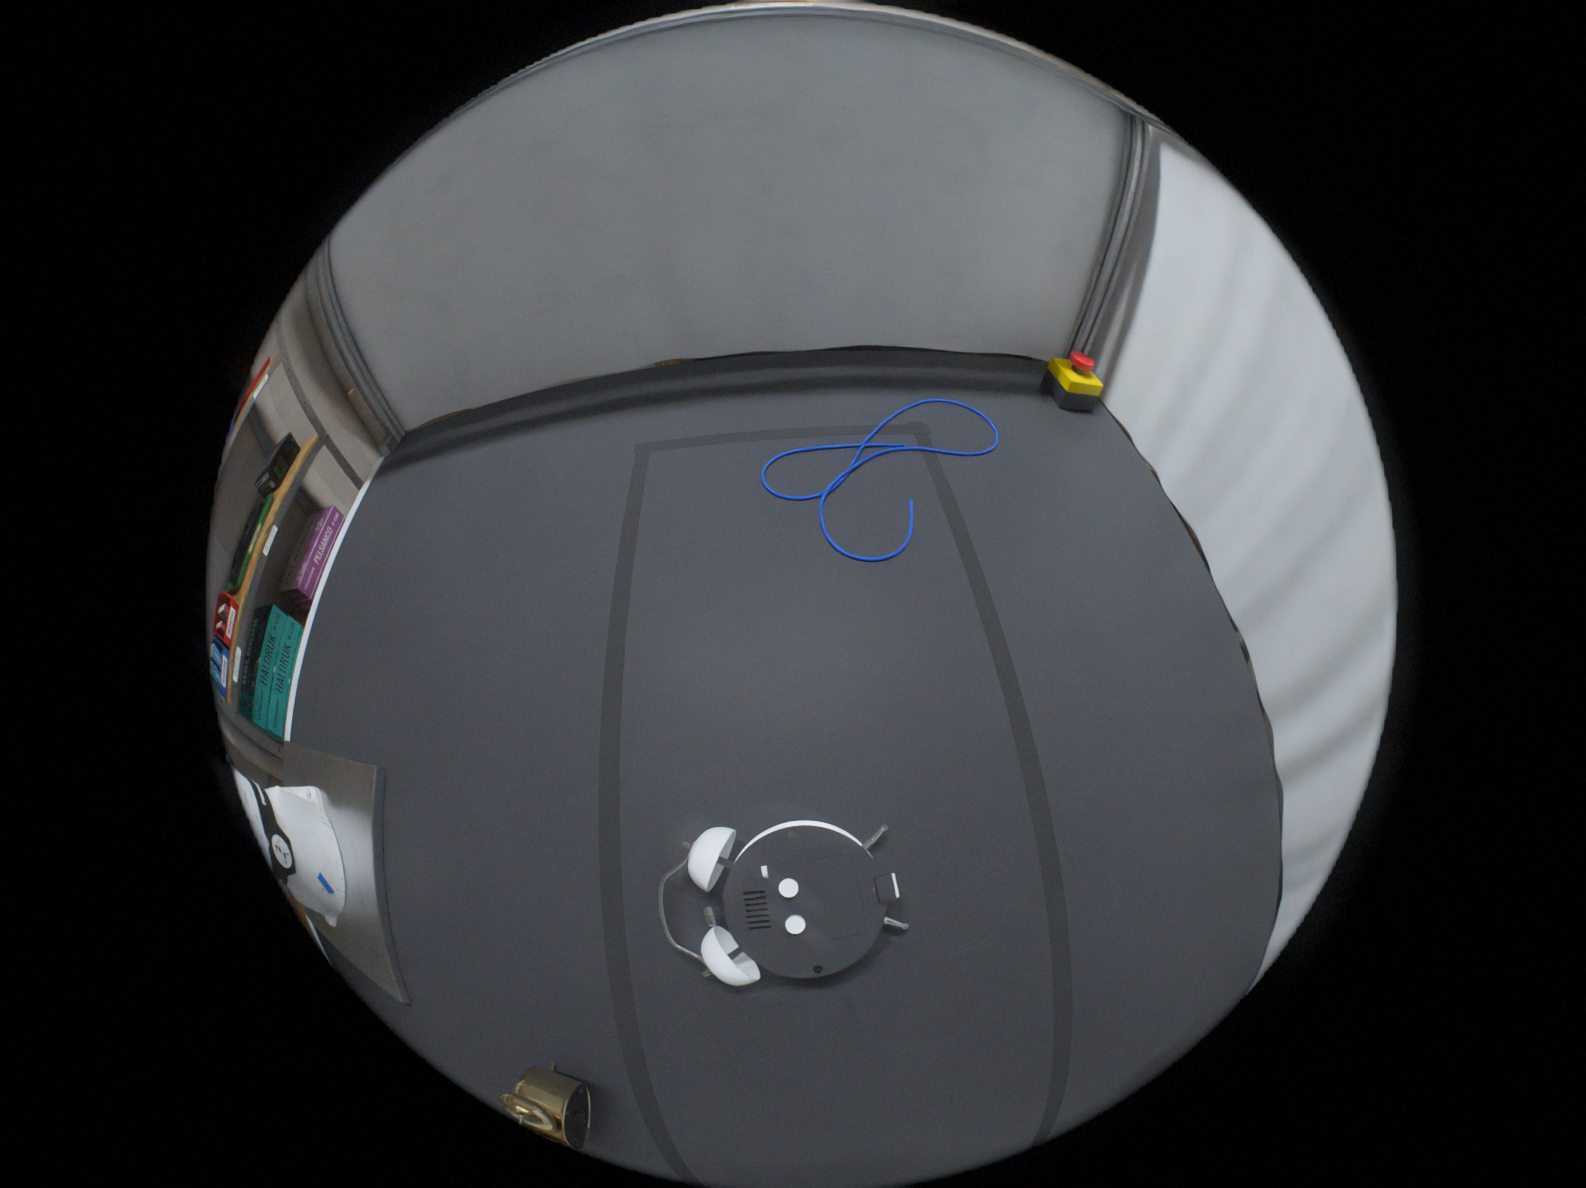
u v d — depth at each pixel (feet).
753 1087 0.638
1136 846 0.928
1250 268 0.663
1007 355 4.673
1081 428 1.826
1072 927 0.836
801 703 1.183
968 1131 0.473
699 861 0.838
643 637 1.279
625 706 1.172
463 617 1.307
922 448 1.675
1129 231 1.249
